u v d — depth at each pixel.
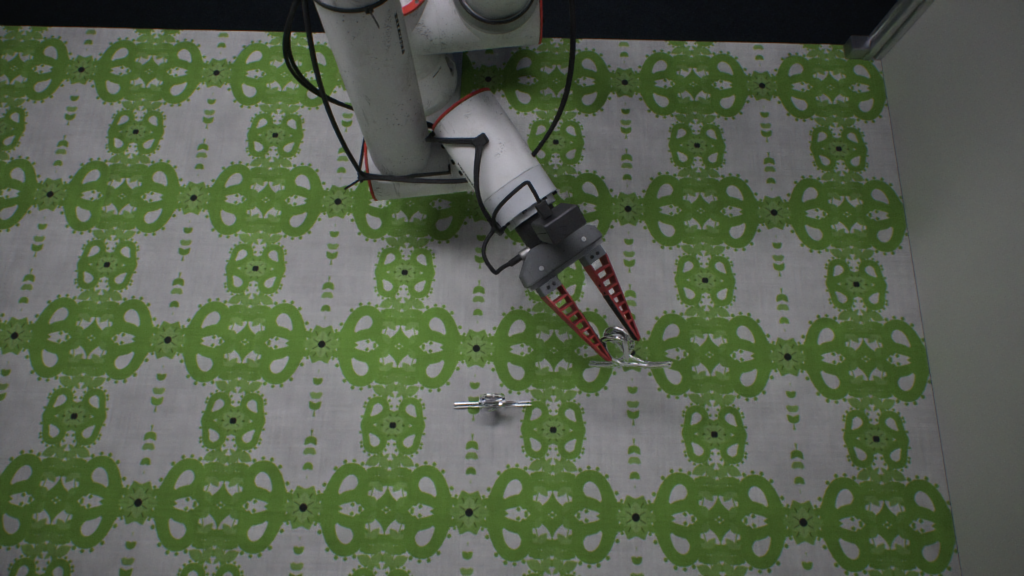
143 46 1.043
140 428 0.871
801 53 1.037
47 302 0.921
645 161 0.983
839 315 0.914
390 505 0.843
